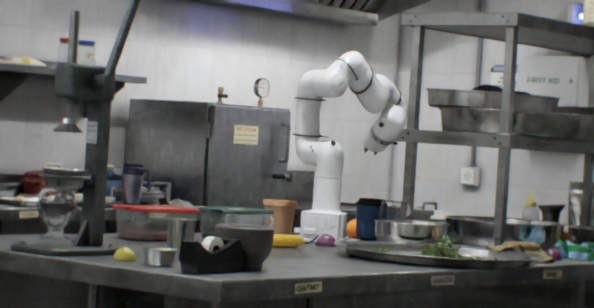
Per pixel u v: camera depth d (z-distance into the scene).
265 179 7.417
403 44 9.170
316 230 4.547
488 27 4.897
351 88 4.673
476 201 8.834
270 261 3.764
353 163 8.911
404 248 4.378
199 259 3.300
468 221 4.959
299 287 3.397
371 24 8.628
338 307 3.529
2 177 6.894
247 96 8.177
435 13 4.902
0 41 6.892
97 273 3.421
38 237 4.073
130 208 4.184
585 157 5.876
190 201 7.180
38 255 3.538
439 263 3.920
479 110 4.883
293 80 8.459
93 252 3.609
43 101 7.103
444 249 4.188
